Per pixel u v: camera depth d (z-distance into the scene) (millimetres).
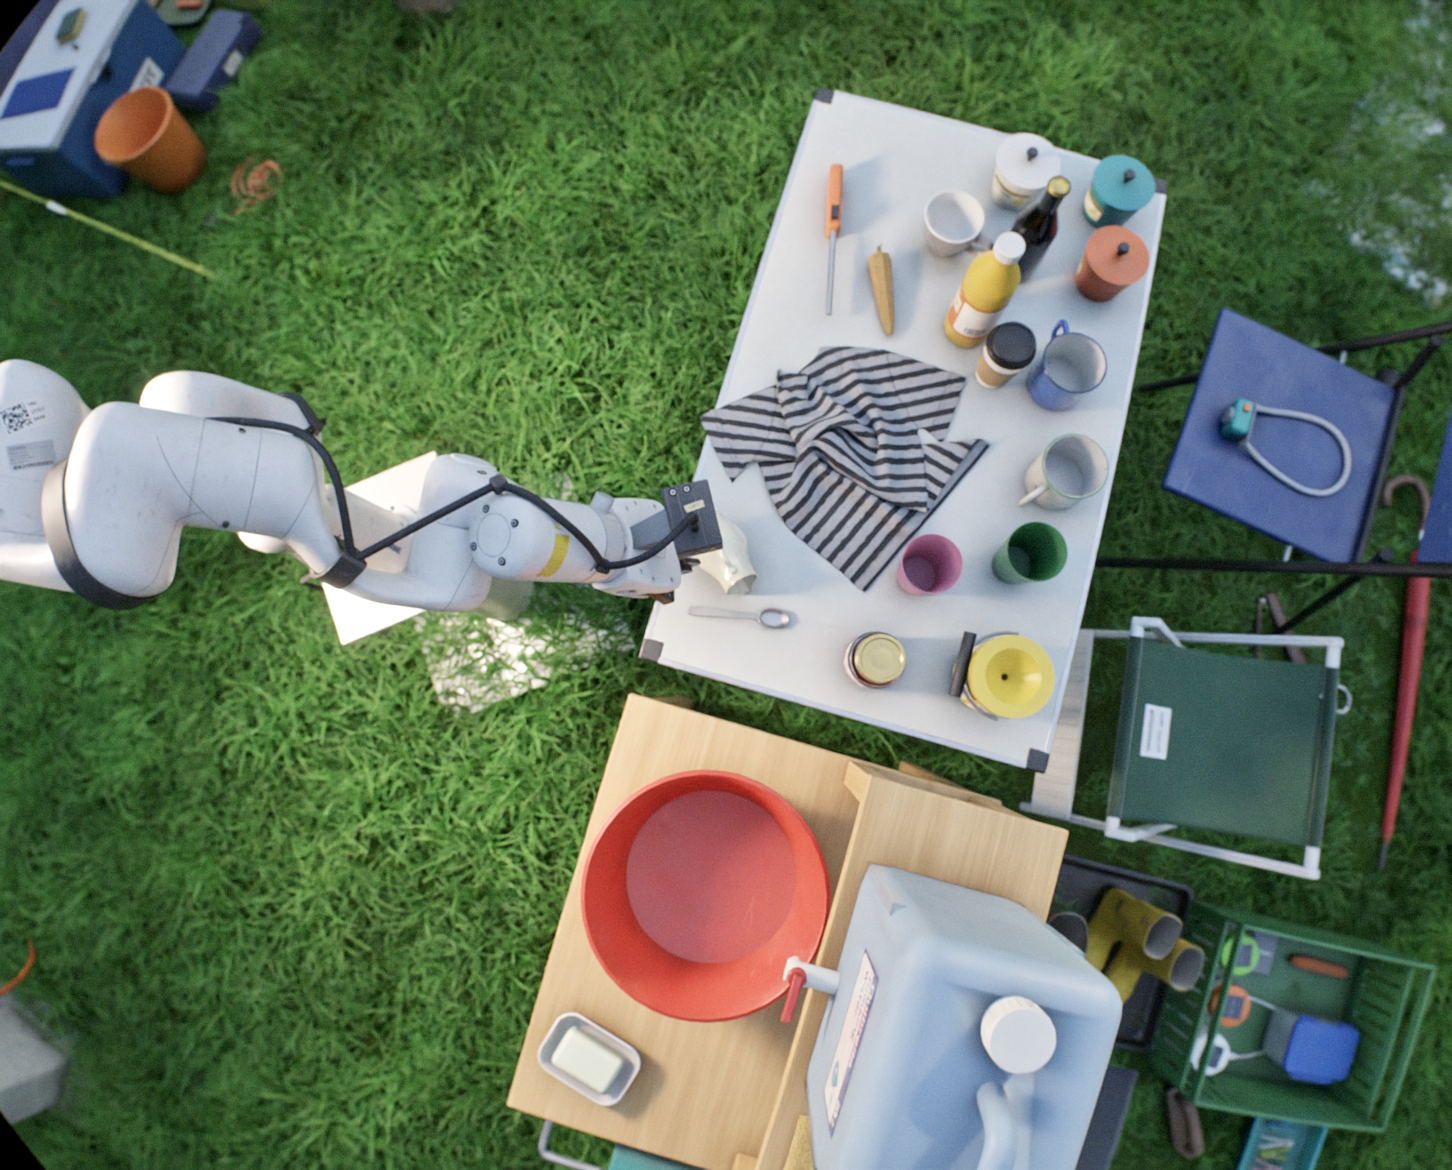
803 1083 768
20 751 1575
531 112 1777
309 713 1588
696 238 1761
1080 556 1062
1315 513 1197
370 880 1536
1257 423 1220
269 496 576
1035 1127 511
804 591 1061
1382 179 1726
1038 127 1742
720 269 1732
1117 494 1645
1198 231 1721
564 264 1727
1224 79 1783
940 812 805
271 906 1550
